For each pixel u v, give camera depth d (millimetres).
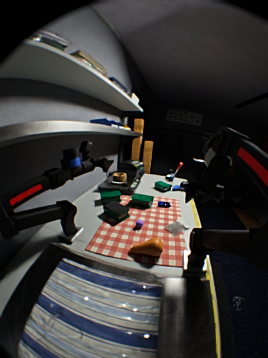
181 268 407
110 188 847
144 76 1170
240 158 196
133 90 1193
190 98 1894
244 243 179
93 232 498
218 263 1430
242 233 189
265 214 2314
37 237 378
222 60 530
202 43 363
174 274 380
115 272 306
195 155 2684
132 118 4984
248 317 729
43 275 218
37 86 162
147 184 1095
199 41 345
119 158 1295
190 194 361
